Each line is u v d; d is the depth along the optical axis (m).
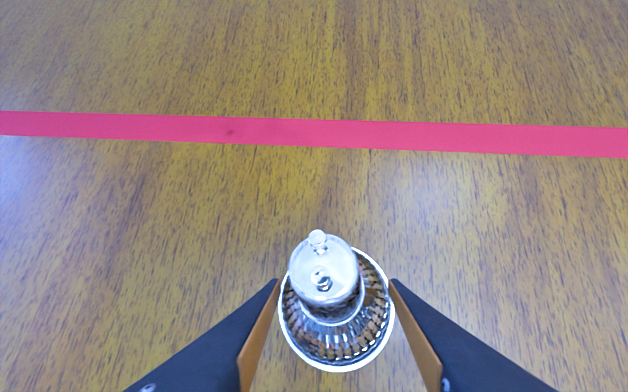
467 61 0.247
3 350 0.182
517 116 0.222
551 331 0.165
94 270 0.198
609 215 0.188
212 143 0.233
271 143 0.228
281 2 0.295
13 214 0.220
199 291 0.188
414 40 0.261
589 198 0.193
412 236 0.192
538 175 0.202
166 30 0.291
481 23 0.264
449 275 0.181
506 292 0.174
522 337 0.165
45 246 0.208
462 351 0.063
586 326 0.165
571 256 0.180
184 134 0.238
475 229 0.191
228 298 0.185
